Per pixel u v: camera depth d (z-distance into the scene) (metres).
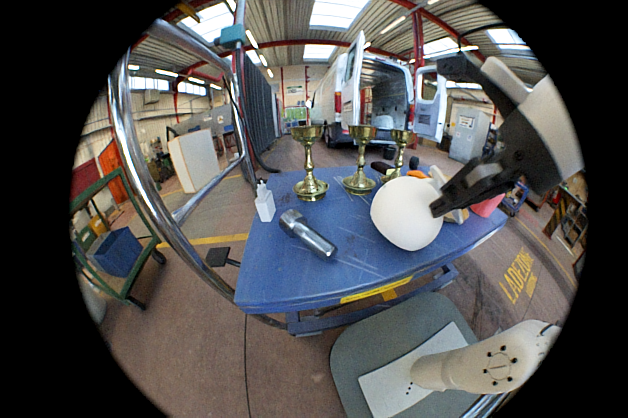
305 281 0.189
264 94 3.314
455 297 0.587
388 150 2.725
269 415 0.184
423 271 0.216
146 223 0.541
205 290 0.643
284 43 4.261
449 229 0.265
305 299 0.173
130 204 1.825
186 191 1.853
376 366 0.238
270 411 0.202
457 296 0.588
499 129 0.058
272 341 0.486
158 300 0.467
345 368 0.242
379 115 3.930
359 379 0.209
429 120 2.233
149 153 3.316
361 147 0.337
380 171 0.532
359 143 0.330
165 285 0.577
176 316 0.443
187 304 0.532
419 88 2.063
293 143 4.911
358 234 0.266
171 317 0.423
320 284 0.186
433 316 0.326
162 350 0.233
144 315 0.327
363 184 0.382
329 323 0.427
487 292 0.534
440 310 0.336
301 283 0.187
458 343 0.221
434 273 0.752
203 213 1.336
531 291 0.339
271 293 0.171
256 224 0.291
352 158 2.885
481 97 3.997
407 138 0.306
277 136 7.080
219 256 0.416
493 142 2.407
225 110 5.405
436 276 0.583
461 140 3.376
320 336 0.524
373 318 0.357
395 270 0.198
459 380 0.072
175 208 1.459
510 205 1.144
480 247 0.855
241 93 1.450
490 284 0.570
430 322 0.313
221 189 1.849
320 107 3.866
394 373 0.208
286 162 2.737
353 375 0.224
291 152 3.534
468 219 0.291
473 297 0.547
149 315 0.350
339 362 0.257
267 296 0.167
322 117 3.791
